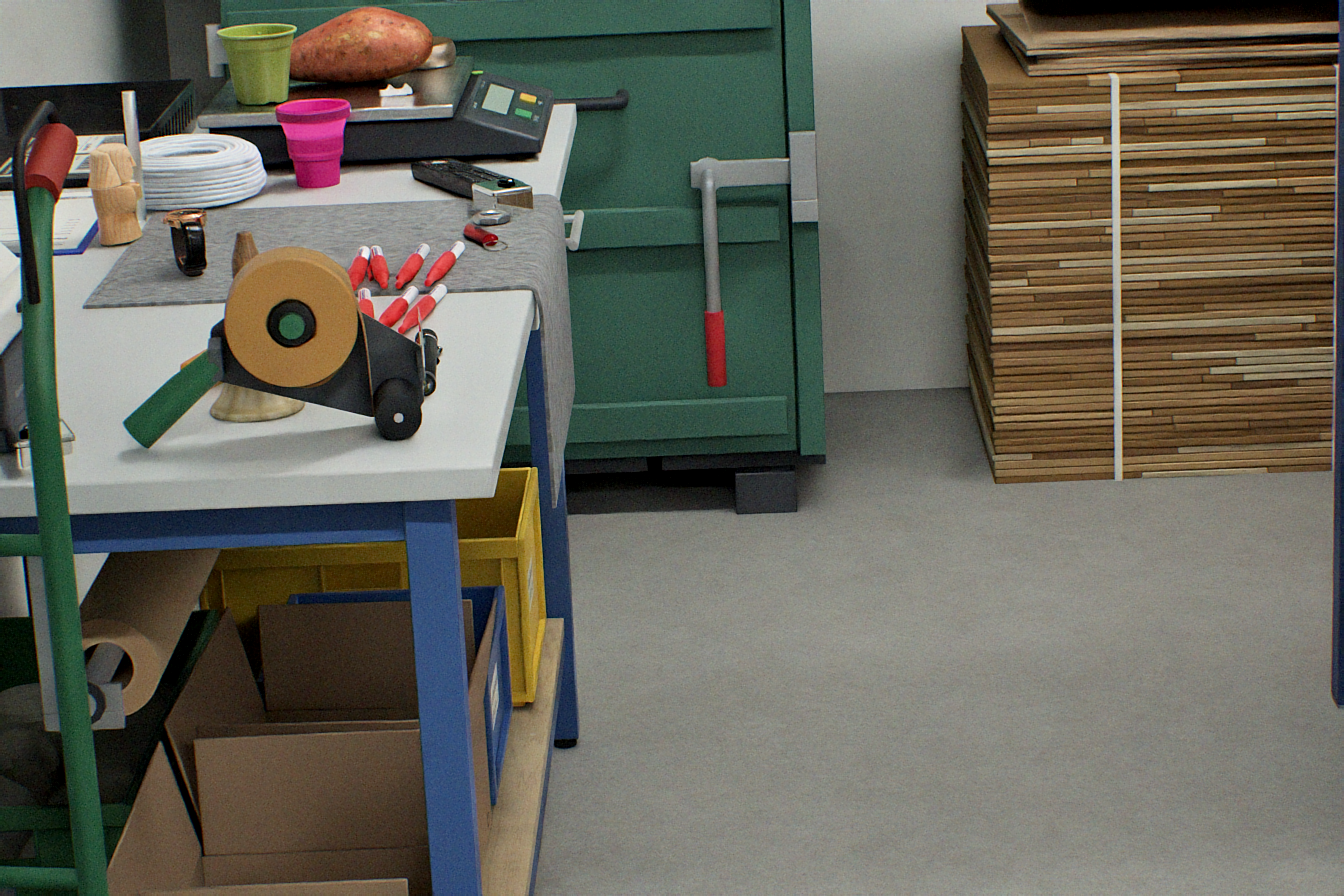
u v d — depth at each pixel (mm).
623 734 4393
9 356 2737
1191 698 4422
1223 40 5221
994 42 5563
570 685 4323
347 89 3927
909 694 4487
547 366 3252
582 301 5200
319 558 3922
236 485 2654
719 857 3986
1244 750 4236
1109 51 5217
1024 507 5266
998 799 4119
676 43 5079
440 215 3550
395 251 3392
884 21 5779
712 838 4043
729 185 5100
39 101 4119
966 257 5859
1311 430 5359
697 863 3972
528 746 3860
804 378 5219
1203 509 5212
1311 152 5226
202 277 3319
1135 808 4071
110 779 3527
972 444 5618
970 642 4673
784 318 5204
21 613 4481
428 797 2774
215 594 3945
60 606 2497
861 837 4025
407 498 2655
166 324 3154
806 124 5101
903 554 5066
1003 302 5299
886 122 5831
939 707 4434
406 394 2725
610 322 5209
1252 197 5246
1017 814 4070
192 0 5783
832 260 5905
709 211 5042
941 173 5857
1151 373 5331
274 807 3224
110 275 3348
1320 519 5135
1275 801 4071
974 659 4606
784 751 4308
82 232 3555
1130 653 4600
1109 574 4930
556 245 3478
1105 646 4632
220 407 2820
